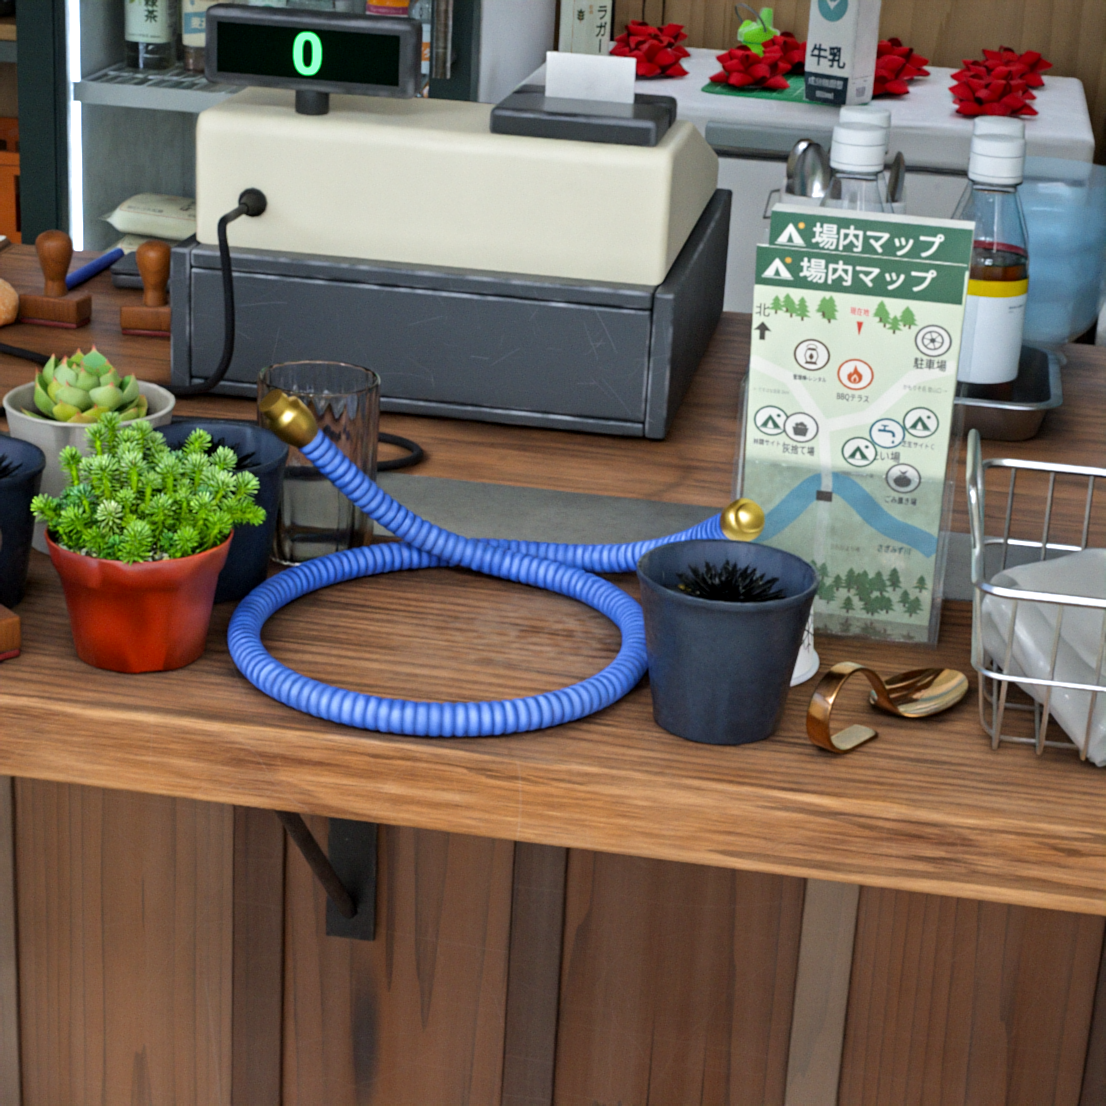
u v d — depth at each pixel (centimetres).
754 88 320.3
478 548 128.8
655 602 109.7
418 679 116.6
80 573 113.0
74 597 114.5
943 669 119.2
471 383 155.2
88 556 114.4
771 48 333.1
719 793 107.5
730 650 108.7
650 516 140.9
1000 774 110.0
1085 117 315.3
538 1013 145.4
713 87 319.3
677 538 125.2
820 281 116.1
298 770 110.8
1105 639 107.3
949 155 303.9
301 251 156.3
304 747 110.4
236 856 145.4
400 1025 148.1
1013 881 106.5
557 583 127.4
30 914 150.0
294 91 163.6
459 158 152.5
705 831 108.3
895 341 117.0
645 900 142.3
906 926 139.9
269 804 111.7
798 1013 142.3
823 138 302.6
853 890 139.0
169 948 149.0
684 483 147.7
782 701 112.0
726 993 143.4
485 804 109.7
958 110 308.4
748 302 315.1
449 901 144.6
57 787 146.6
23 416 126.0
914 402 118.7
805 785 107.8
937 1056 142.4
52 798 146.9
